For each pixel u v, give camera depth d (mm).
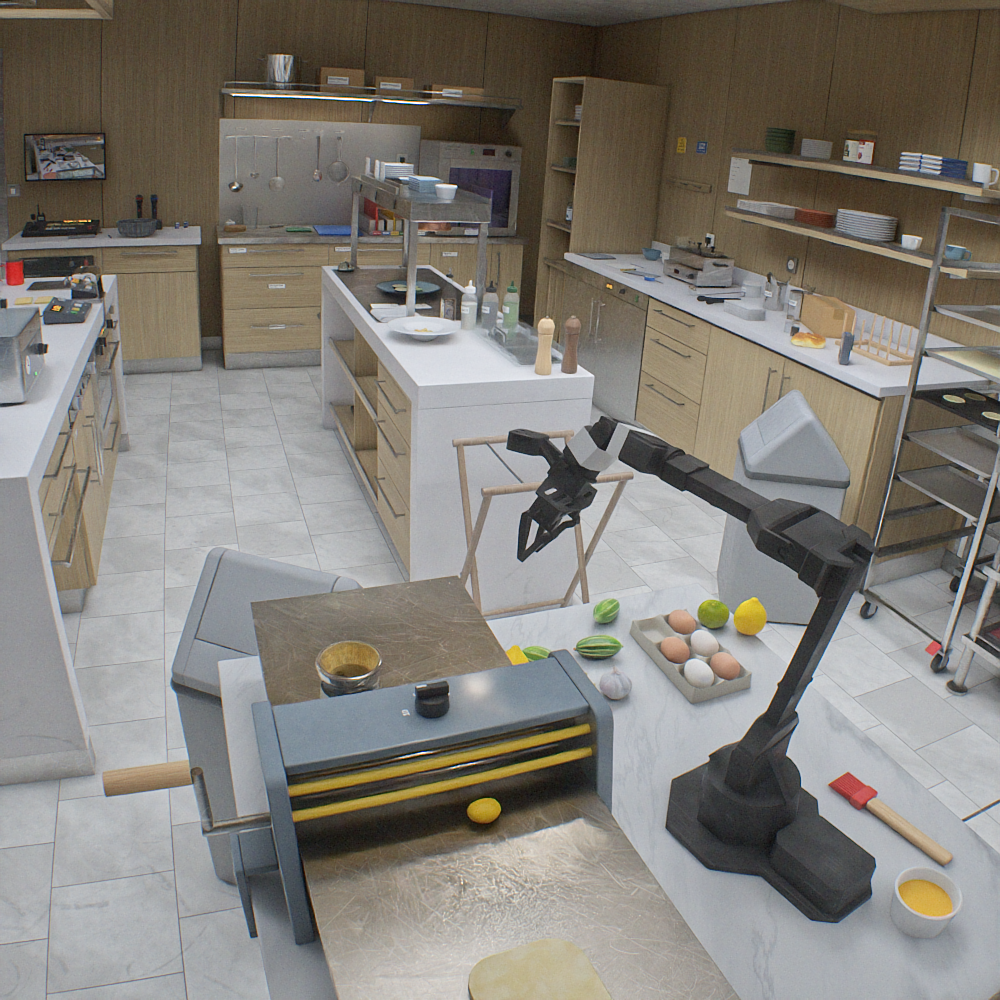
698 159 5095
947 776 2278
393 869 764
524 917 726
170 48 4905
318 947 771
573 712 902
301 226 5652
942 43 3315
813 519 899
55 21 4510
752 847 964
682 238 5331
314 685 1031
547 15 5751
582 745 937
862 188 3857
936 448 2742
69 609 2587
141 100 4936
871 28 3679
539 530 1150
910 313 3654
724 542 3233
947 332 3467
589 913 738
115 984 1384
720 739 1176
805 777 1105
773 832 960
